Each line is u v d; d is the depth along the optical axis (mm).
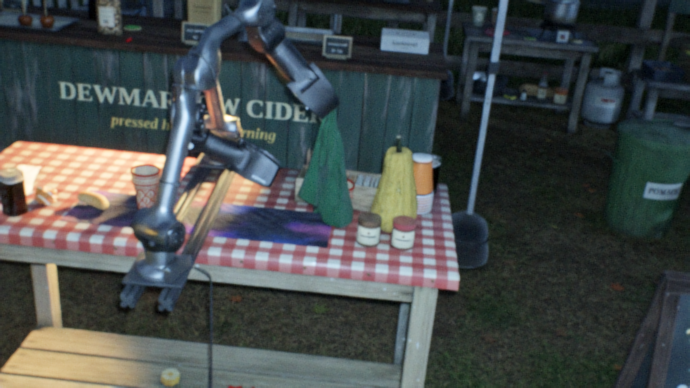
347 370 2450
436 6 5497
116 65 3676
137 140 3836
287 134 3762
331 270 1805
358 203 2083
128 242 1821
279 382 2368
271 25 1685
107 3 3629
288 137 3767
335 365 2470
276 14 8616
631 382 2282
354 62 3581
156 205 1579
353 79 3616
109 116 3792
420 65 3628
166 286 1588
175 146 1558
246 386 2338
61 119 3819
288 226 1962
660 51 5930
